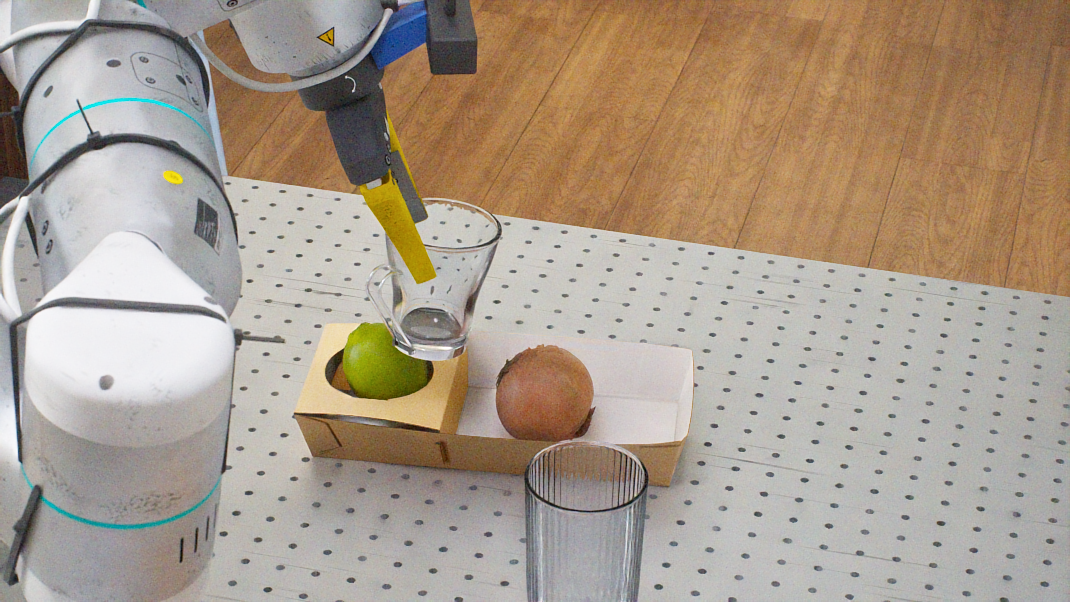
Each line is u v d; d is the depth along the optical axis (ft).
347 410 5.635
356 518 5.520
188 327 3.706
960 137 12.149
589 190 11.607
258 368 6.051
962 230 11.335
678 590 5.313
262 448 5.752
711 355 6.139
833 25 13.273
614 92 12.518
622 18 13.304
